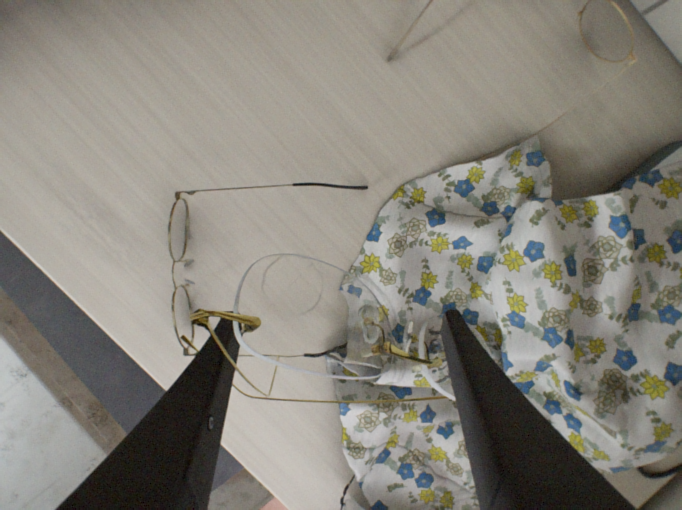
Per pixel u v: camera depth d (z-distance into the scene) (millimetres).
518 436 105
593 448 347
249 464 389
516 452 102
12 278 953
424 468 389
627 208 311
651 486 407
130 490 95
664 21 356
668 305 333
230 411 384
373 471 385
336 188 372
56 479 456
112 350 975
